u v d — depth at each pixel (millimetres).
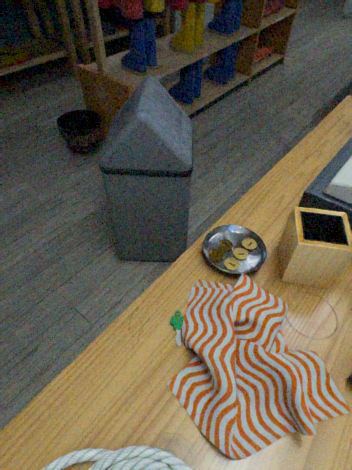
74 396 419
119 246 1609
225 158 2373
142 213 1423
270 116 2807
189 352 460
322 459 382
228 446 371
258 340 453
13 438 391
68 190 2093
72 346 1392
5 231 1840
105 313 1501
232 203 2035
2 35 3204
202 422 397
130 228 1502
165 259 1677
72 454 371
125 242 1582
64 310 1507
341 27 4435
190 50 2393
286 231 550
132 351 460
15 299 1543
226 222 639
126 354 457
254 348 419
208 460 377
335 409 414
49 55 3080
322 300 522
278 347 466
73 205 1997
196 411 408
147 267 1680
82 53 3258
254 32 2824
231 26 2639
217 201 2047
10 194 2056
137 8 1795
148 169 1238
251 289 503
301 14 4883
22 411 409
